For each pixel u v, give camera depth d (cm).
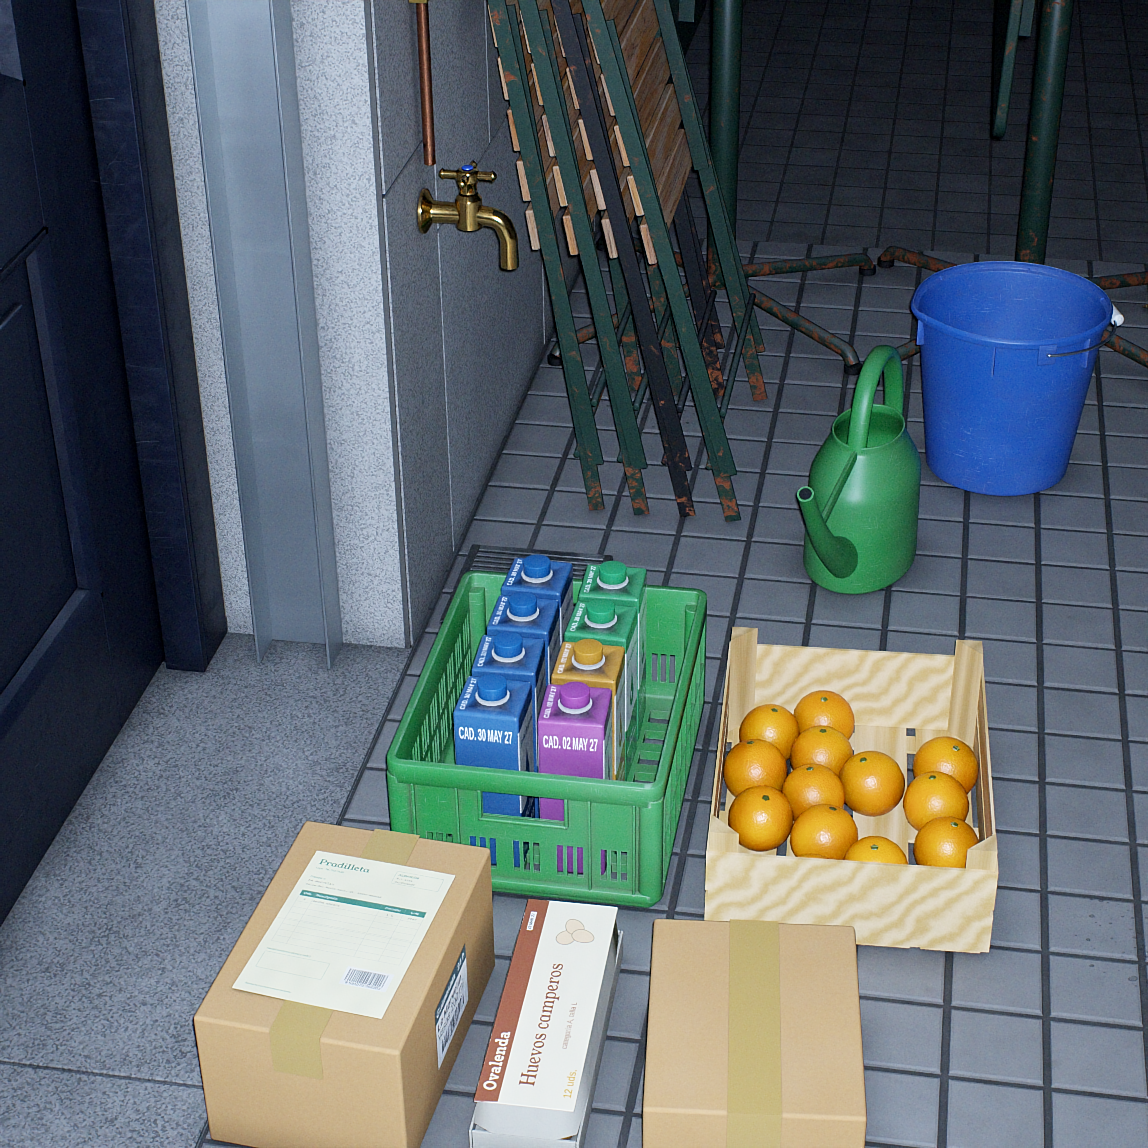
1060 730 257.6
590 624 238.6
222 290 245.3
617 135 274.3
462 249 283.9
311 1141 198.6
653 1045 195.7
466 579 256.3
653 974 203.9
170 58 237.3
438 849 214.0
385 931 203.4
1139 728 257.7
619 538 297.6
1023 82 462.0
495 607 242.2
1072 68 469.7
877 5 511.4
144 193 235.9
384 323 250.1
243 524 260.8
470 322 292.6
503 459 317.7
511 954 224.4
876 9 508.6
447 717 250.6
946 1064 210.3
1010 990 218.7
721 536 298.1
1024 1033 213.4
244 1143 201.1
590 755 224.5
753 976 203.4
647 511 302.2
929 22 499.4
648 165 275.9
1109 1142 201.0
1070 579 287.1
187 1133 203.0
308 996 195.8
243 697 265.2
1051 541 295.8
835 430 286.1
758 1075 192.2
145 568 261.3
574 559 292.4
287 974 198.4
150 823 243.8
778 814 233.5
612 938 216.6
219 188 241.4
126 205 237.0
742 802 234.6
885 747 253.6
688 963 205.1
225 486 266.1
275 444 260.6
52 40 221.4
